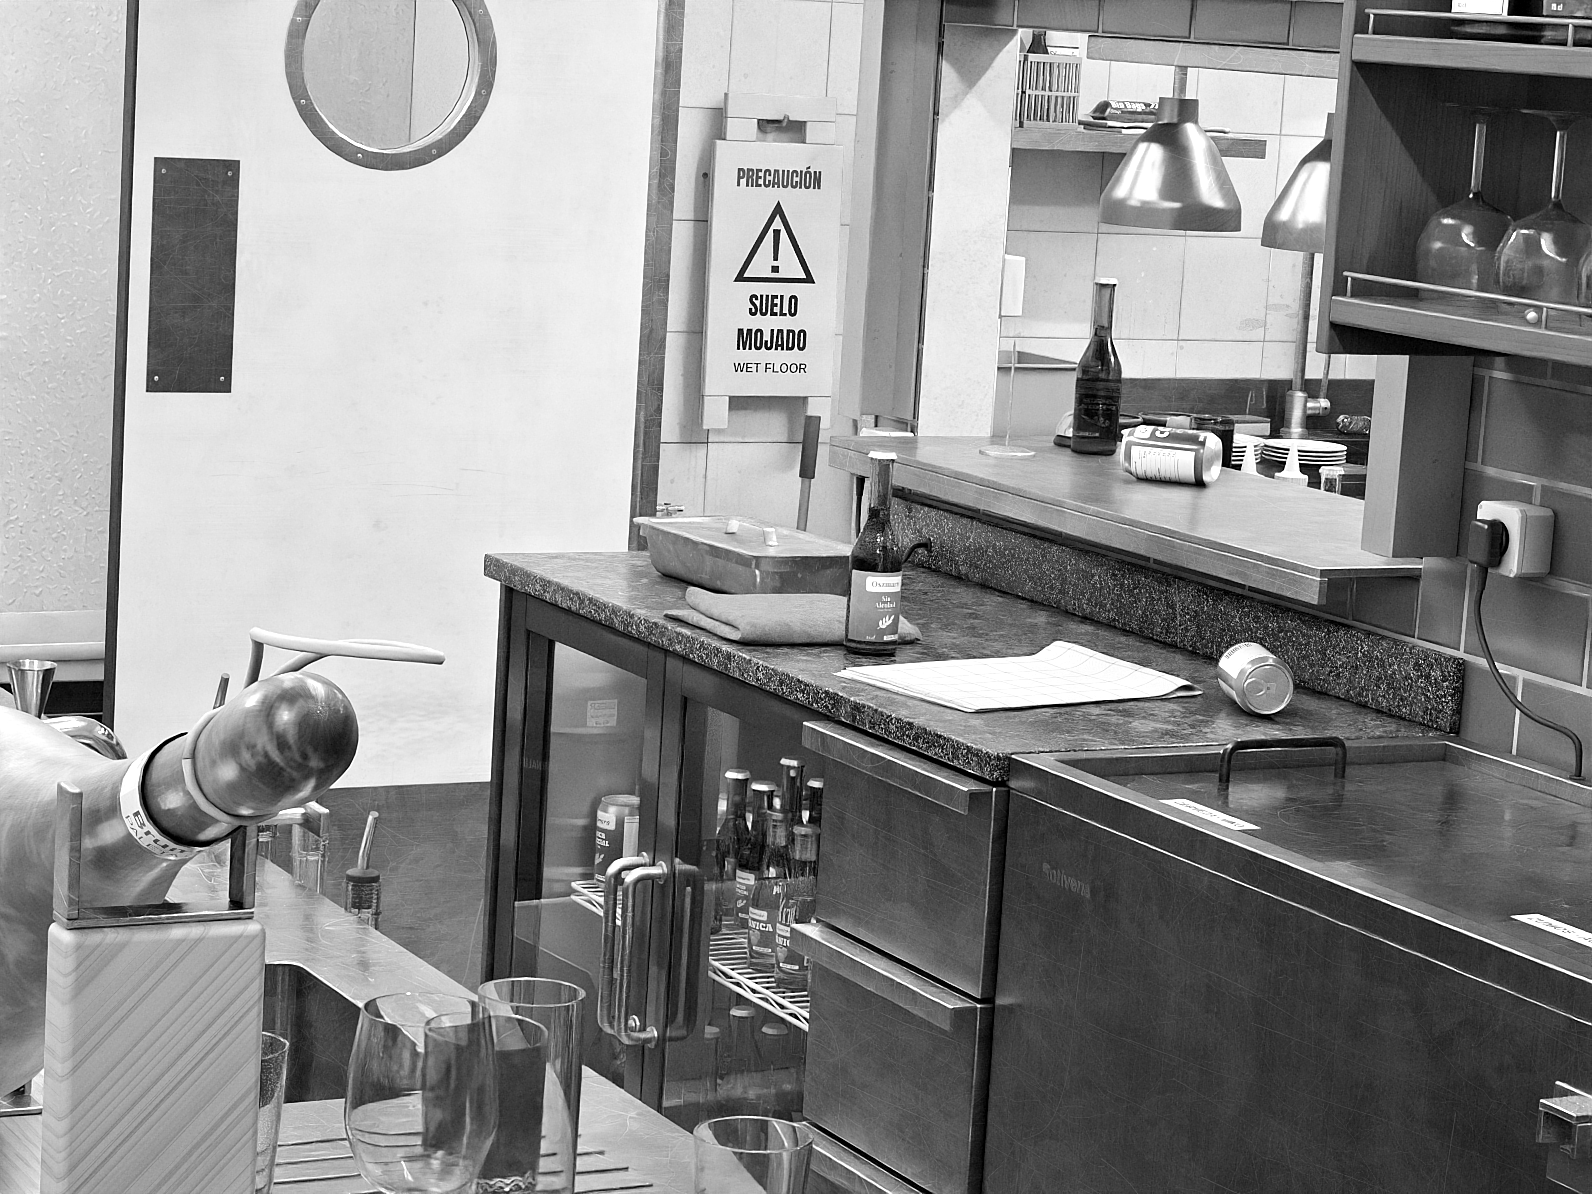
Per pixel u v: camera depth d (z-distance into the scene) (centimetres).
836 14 692.1
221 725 134.3
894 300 506.9
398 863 586.7
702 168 684.6
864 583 426.8
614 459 592.9
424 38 651.1
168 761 140.8
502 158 575.9
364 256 568.1
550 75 577.3
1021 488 457.0
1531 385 393.2
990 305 507.6
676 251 684.9
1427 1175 319.2
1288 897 336.1
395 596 579.4
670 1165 237.7
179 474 560.1
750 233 684.4
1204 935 347.7
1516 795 382.3
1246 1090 342.3
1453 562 405.0
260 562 568.3
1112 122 693.3
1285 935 336.6
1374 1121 325.6
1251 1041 341.5
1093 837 364.0
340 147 563.3
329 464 570.9
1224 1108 345.4
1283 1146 337.4
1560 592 389.7
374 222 567.9
